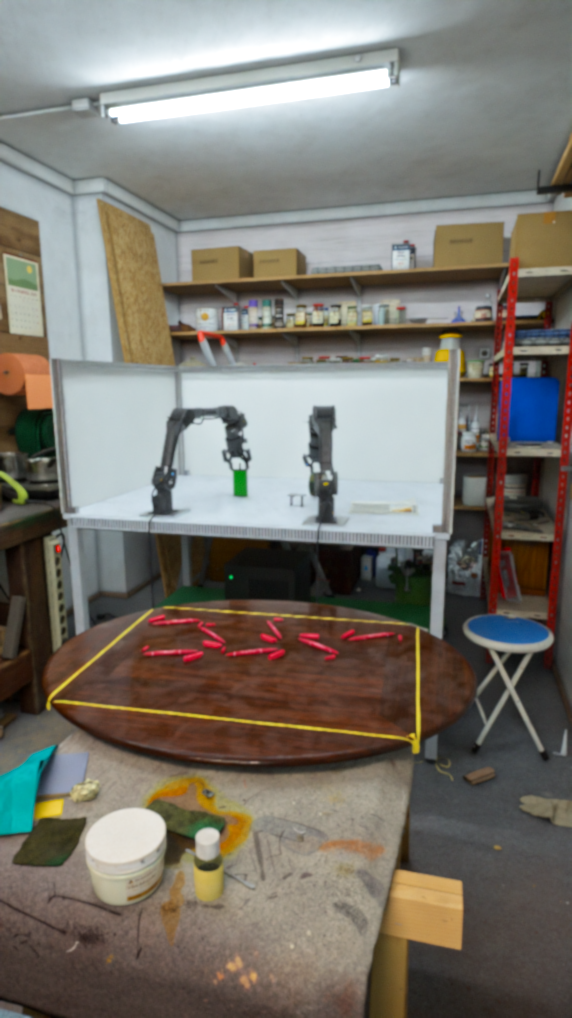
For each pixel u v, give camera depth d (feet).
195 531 7.717
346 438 10.877
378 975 2.675
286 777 3.379
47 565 8.823
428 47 7.398
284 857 2.806
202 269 13.962
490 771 7.336
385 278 13.333
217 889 2.571
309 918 2.477
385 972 2.669
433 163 11.283
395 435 10.642
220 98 8.082
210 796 3.201
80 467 8.643
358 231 14.091
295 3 6.523
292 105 8.898
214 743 3.468
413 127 9.696
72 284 12.364
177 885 2.653
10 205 10.586
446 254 12.460
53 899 2.577
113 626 5.176
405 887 2.724
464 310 13.806
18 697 9.345
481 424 14.172
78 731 3.851
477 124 9.604
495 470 14.283
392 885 2.735
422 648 4.691
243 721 3.690
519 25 6.960
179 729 3.612
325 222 14.247
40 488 9.273
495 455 12.819
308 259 14.510
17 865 2.762
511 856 6.117
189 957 2.367
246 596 9.835
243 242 14.844
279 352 15.120
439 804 6.883
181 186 12.456
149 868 2.538
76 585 8.503
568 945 5.143
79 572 8.448
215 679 4.224
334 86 7.900
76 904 2.550
